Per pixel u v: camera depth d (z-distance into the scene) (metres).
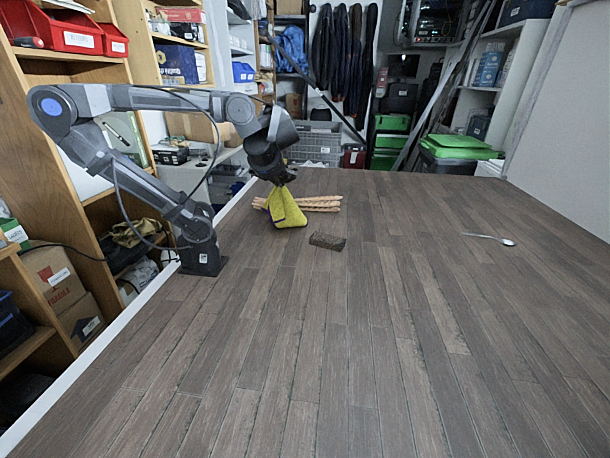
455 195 1.063
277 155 0.568
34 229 1.113
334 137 2.584
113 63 1.205
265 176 0.593
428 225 0.838
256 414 0.360
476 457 0.325
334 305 0.534
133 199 1.547
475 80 2.454
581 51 0.906
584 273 0.642
